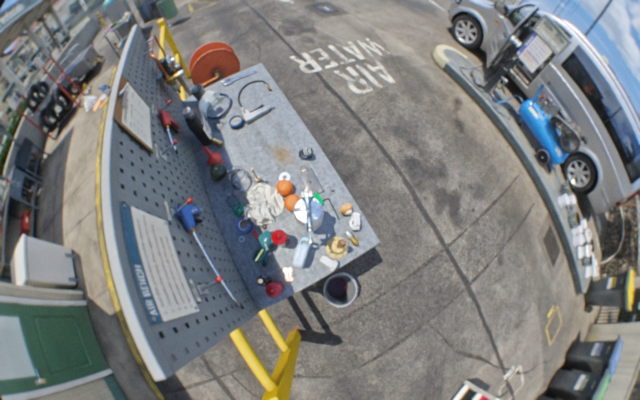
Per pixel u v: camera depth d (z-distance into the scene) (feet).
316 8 9.222
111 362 3.456
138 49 1.477
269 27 8.307
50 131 5.532
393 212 5.650
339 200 2.702
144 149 1.305
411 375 4.276
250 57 7.433
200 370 4.019
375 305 4.890
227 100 3.150
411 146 6.339
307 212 1.726
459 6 7.248
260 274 2.381
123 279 0.628
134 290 0.664
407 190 5.868
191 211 1.666
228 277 1.949
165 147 1.770
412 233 5.496
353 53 7.709
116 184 0.820
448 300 4.945
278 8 9.163
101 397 2.091
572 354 3.367
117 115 0.940
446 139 6.549
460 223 5.645
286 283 2.367
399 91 7.099
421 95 7.137
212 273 1.649
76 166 5.601
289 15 8.805
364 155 6.133
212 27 8.527
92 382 2.187
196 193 2.215
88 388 1.856
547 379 3.560
